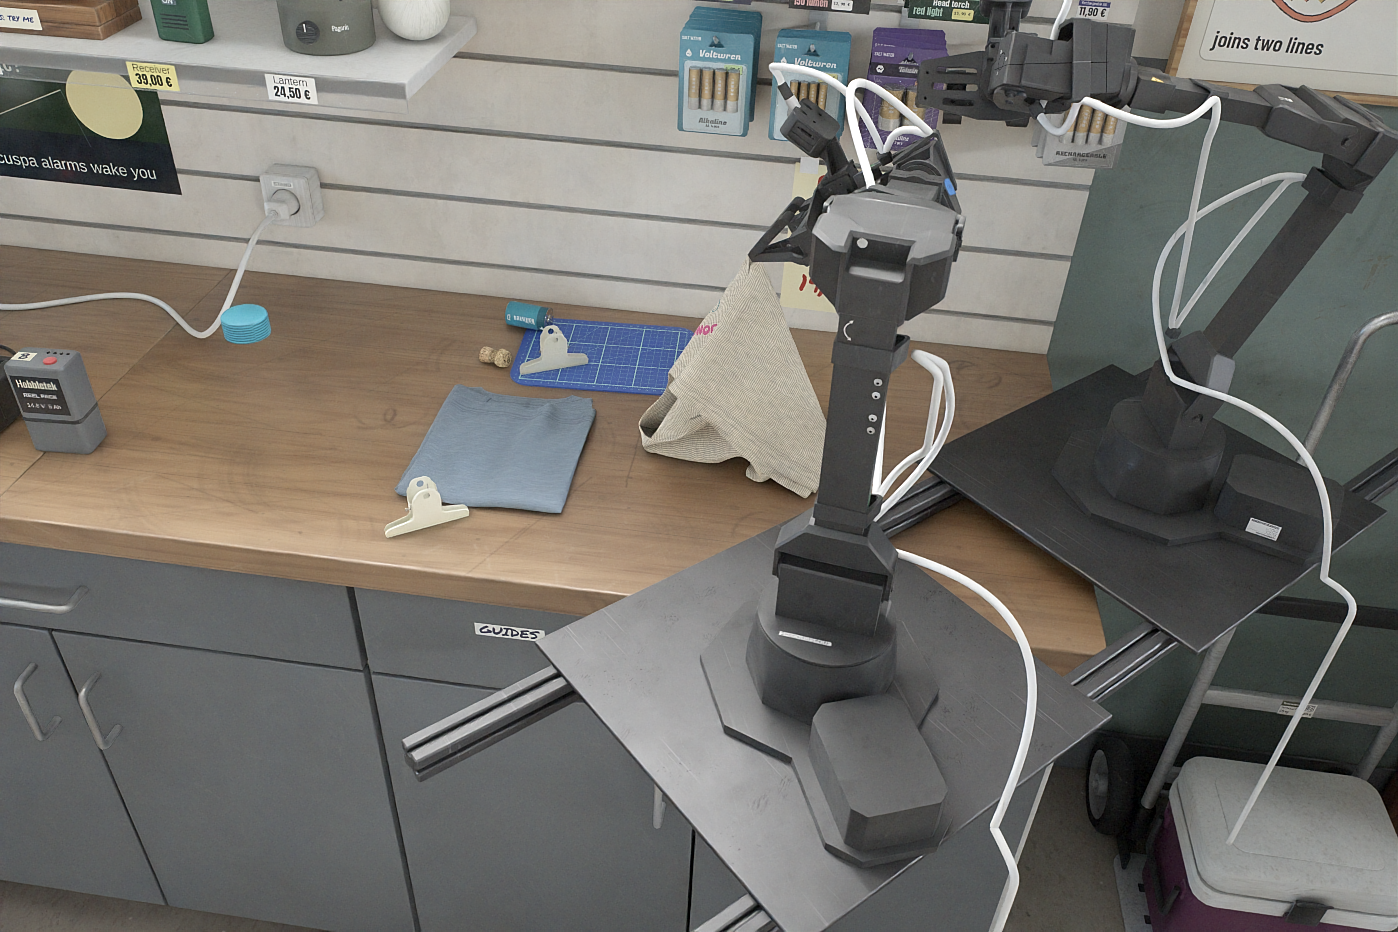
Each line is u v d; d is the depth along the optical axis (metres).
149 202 1.655
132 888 1.712
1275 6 1.319
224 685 1.390
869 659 0.959
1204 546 1.223
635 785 1.398
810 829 0.916
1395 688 1.926
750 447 1.298
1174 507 1.247
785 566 0.960
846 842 0.894
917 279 0.781
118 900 1.846
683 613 1.107
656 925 1.578
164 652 1.368
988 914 1.458
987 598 0.890
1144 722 2.054
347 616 1.285
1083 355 1.631
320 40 1.270
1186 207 1.483
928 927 1.493
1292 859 1.660
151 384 1.449
